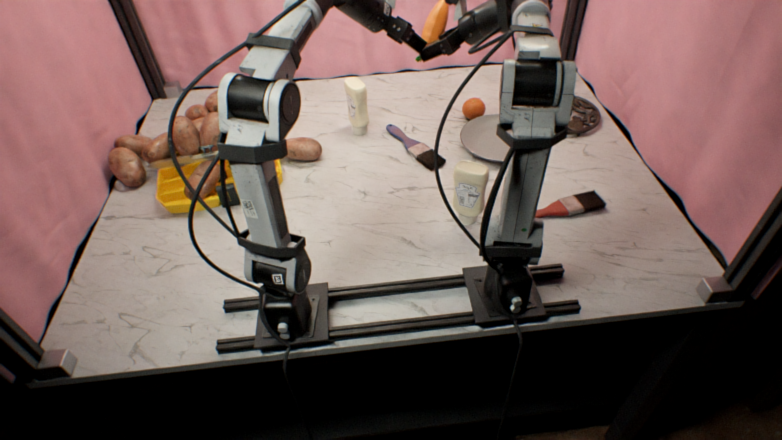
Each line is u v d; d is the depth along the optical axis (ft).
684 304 3.042
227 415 4.419
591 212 3.636
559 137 2.164
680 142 3.592
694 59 3.317
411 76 5.138
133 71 4.602
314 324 2.904
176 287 3.260
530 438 4.984
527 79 2.095
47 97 3.305
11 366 2.680
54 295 3.200
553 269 3.183
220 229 3.631
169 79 4.974
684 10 3.393
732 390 5.272
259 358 2.896
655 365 3.803
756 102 2.854
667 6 3.620
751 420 5.042
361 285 3.139
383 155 4.200
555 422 5.090
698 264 3.261
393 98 4.843
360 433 4.270
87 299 3.213
